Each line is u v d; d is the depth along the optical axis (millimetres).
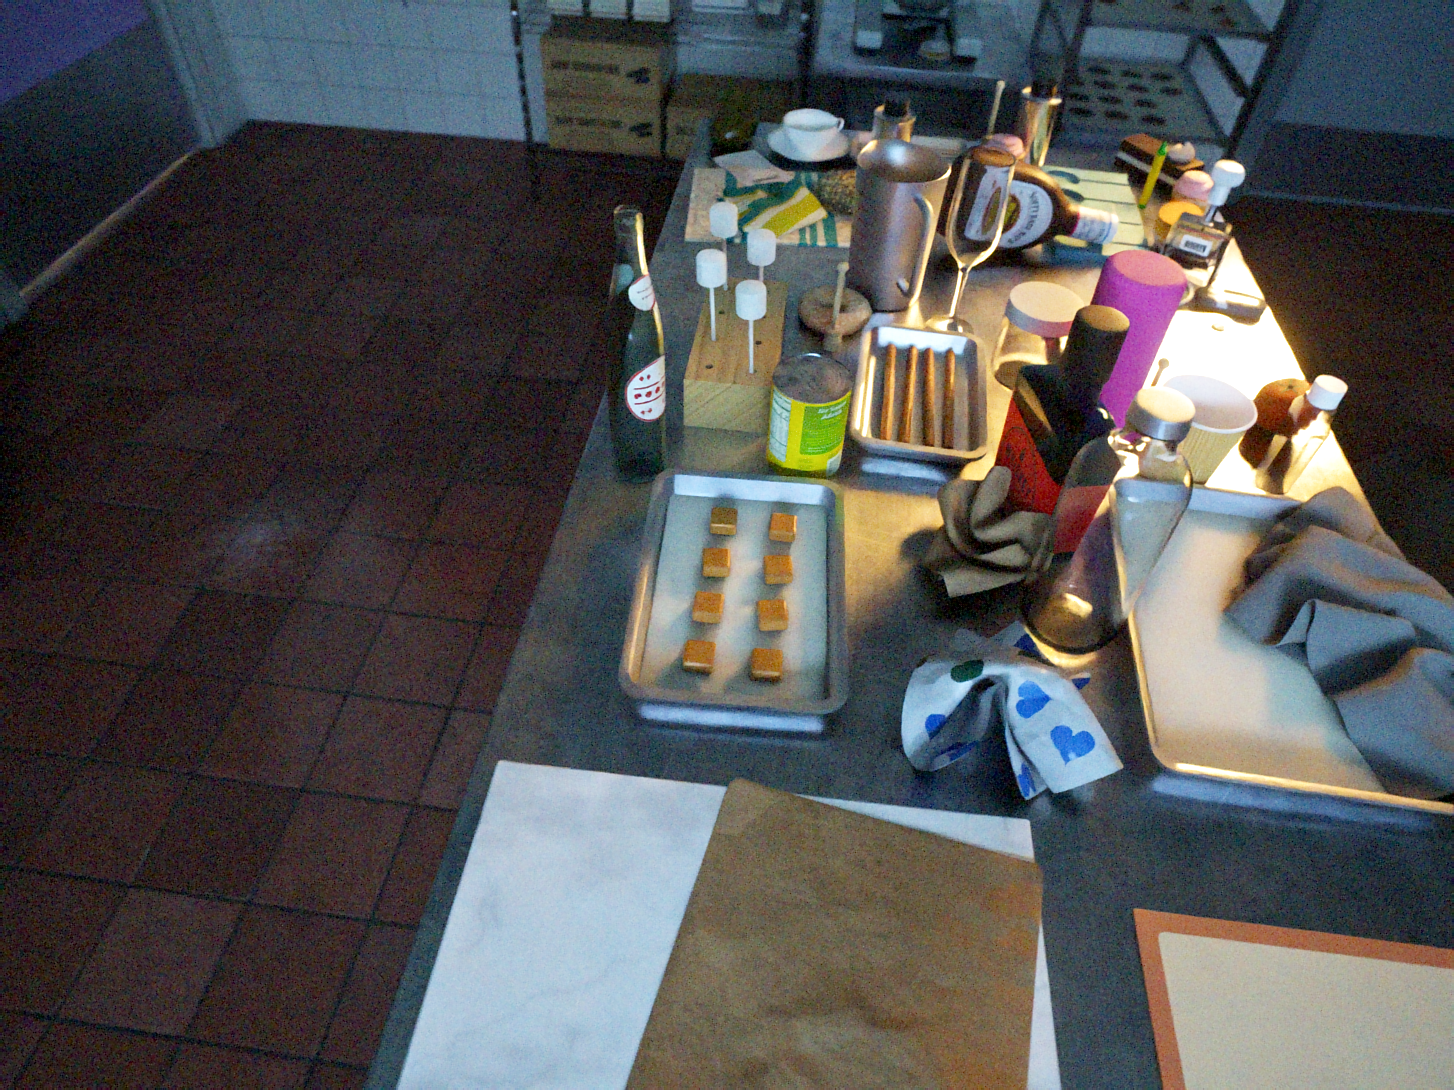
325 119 3543
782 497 895
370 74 3396
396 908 1513
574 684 750
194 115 3322
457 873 640
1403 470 1666
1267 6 2877
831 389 863
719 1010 555
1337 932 628
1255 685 763
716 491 896
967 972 574
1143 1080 562
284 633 1887
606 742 715
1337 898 645
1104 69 2915
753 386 930
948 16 2782
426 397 2426
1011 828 643
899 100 1288
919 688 713
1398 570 812
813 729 728
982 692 709
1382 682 734
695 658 748
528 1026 547
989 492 841
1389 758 715
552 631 786
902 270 1096
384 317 2676
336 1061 1356
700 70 3244
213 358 2518
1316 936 624
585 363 2549
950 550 834
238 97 3490
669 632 783
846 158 1434
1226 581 842
